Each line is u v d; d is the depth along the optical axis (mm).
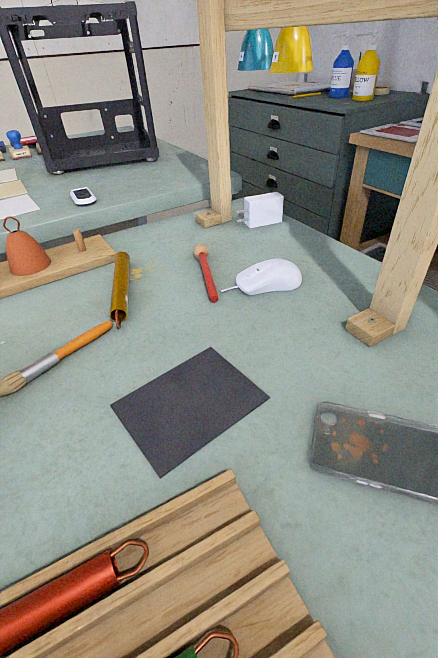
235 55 2030
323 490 279
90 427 335
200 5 492
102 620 214
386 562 239
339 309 456
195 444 313
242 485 285
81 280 543
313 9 371
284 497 276
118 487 289
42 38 811
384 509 266
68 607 210
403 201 338
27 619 203
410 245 349
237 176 759
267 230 646
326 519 262
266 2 421
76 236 564
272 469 294
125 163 877
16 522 272
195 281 524
